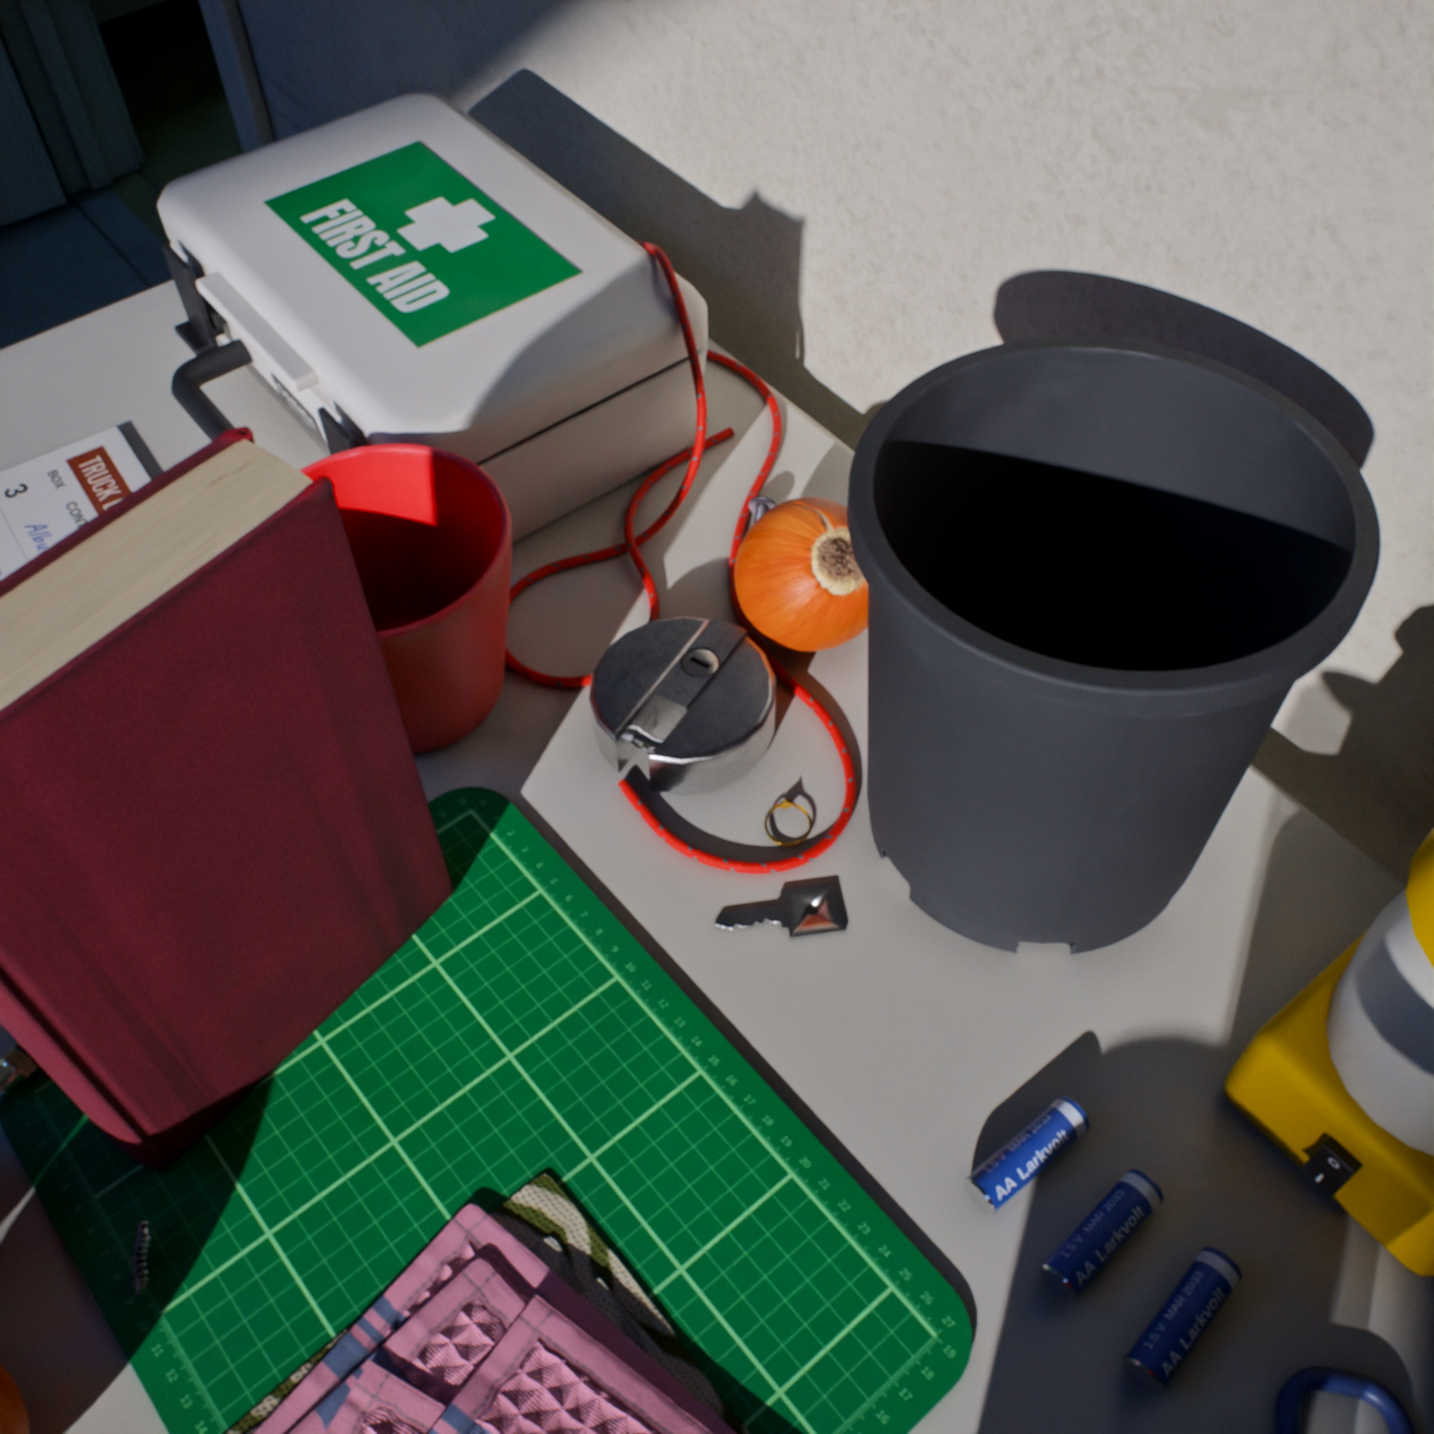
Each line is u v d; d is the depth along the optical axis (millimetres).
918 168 637
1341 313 501
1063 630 591
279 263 671
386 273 664
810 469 716
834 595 594
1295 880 567
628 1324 457
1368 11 439
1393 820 607
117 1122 455
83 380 760
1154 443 511
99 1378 453
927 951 547
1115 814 456
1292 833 581
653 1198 485
